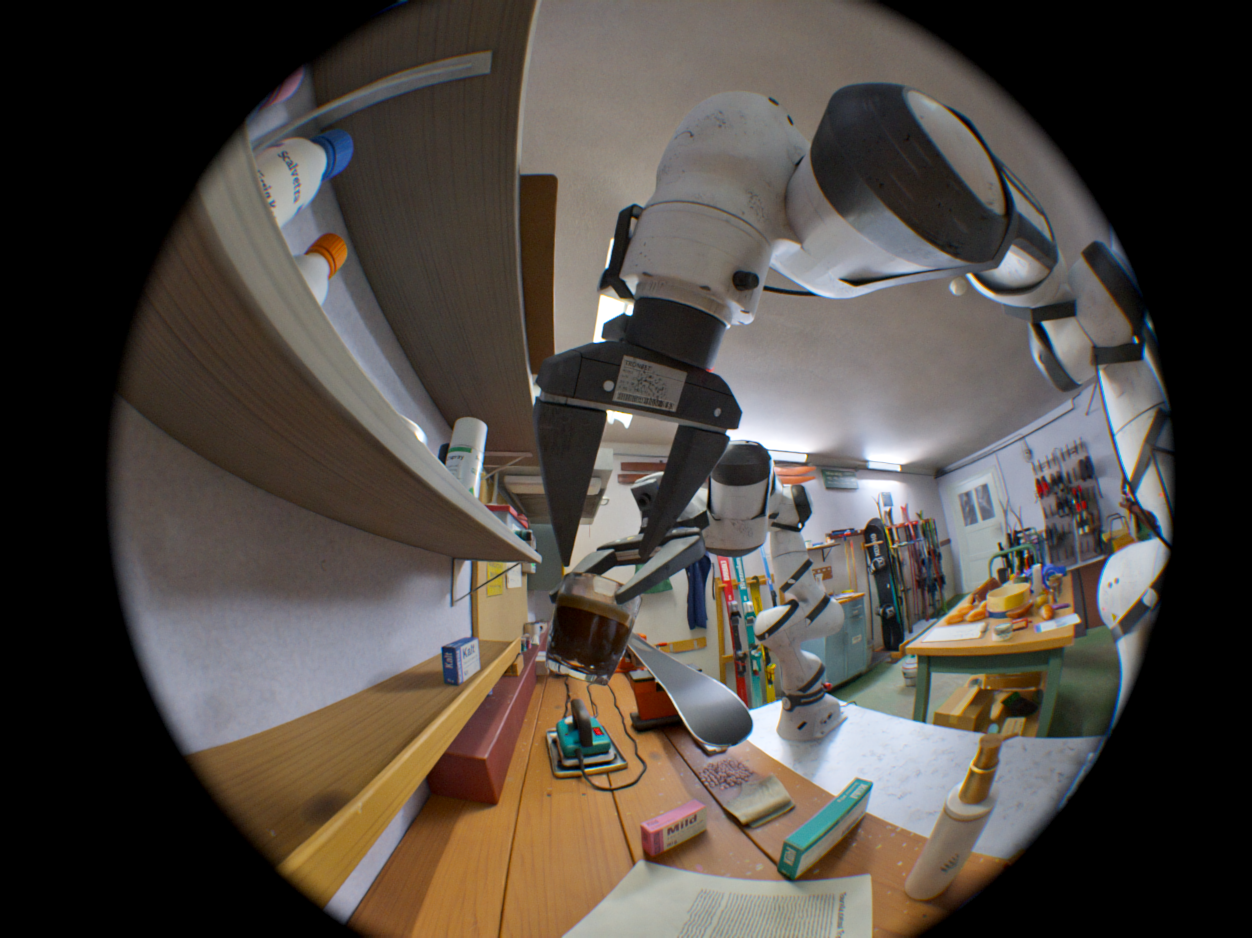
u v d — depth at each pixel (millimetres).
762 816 218
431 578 457
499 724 397
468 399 467
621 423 2152
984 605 740
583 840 199
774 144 88
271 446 63
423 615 403
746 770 350
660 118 419
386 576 309
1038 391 1170
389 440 90
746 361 1531
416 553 408
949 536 3454
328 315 160
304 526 163
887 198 51
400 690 229
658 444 2522
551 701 738
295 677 103
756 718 701
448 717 190
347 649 193
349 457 86
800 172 87
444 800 216
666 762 416
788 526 750
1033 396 1276
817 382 1688
